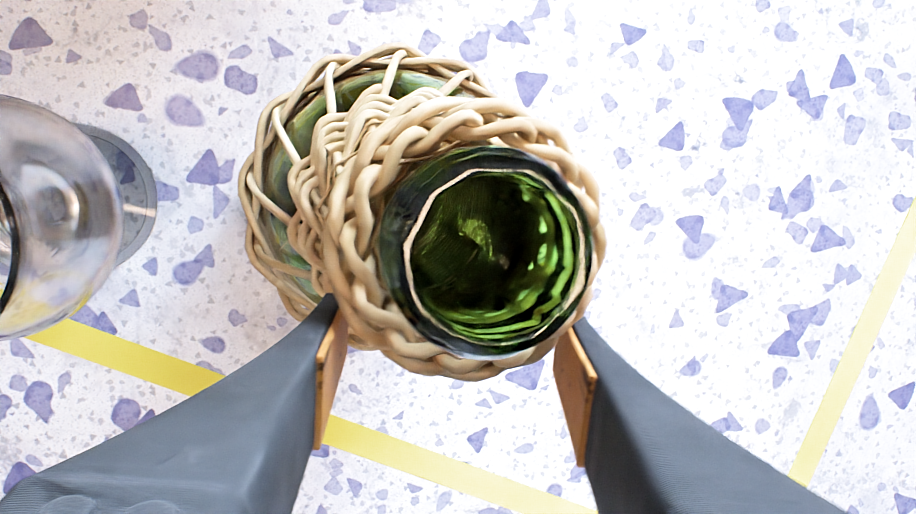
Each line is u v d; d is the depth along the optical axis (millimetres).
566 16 408
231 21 377
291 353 115
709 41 425
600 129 420
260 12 379
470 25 399
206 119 382
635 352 442
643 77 421
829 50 439
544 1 405
